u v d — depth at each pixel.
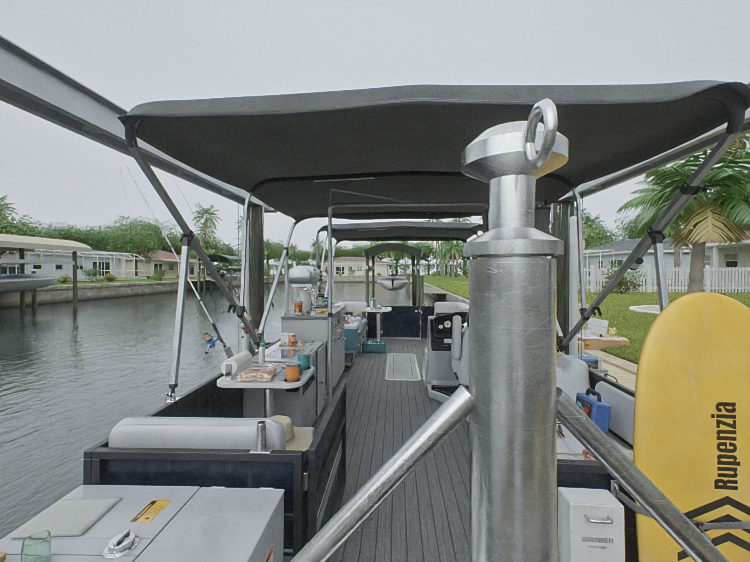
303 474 1.385
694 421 1.176
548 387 0.241
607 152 2.038
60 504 1.258
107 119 2.000
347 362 5.109
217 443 1.431
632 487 0.256
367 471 2.442
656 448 1.188
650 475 1.193
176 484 1.411
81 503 1.262
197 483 1.407
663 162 2.547
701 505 1.175
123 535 1.076
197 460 1.406
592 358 4.221
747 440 1.167
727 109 1.428
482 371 0.251
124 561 1.021
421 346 6.472
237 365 2.339
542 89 1.368
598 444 0.255
